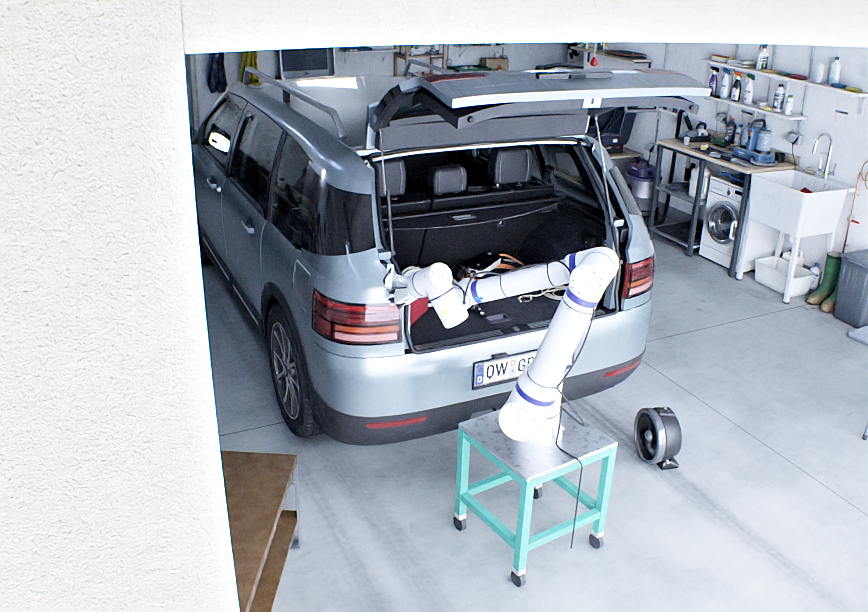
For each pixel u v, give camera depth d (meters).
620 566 3.331
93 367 0.492
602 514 3.347
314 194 3.523
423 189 5.344
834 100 5.864
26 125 0.422
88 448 0.511
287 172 4.812
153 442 0.531
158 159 0.463
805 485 3.865
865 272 5.410
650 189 7.506
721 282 6.298
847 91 5.519
